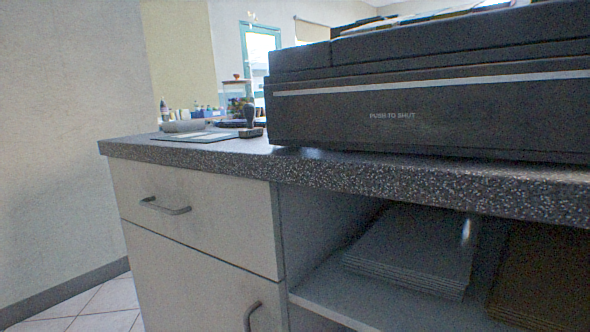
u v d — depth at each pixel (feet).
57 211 4.997
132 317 4.673
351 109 1.207
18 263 4.642
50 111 4.799
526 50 0.886
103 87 5.376
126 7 5.544
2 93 4.322
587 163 0.860
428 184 1.012
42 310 4.907
